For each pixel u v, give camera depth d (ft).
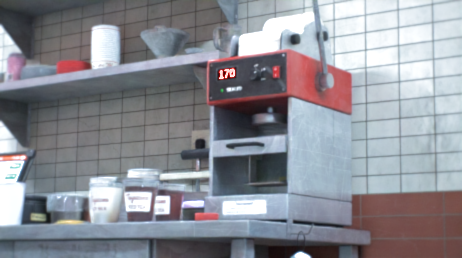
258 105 7.898
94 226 7.435
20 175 10.276
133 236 7.191
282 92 7.494
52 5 10.697
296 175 7.462
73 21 10.777
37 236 7.787
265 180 8.376
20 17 11.014
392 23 8.423
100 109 10.348
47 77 9.861
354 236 7.932
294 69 7.545
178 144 9.650
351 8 8.687
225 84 7.830
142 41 10.125
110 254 7.355
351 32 8.653
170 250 7.323
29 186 10.832
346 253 8.077
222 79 7.850
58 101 10.744
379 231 8.226
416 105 8.183
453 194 7.881
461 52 8.008
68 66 9.967
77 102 10.567
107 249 7.380
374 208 8.283
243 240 6.707
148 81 9.637
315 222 7.689
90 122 10.409
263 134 8.454
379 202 8.263
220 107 8.019
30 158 10.420
